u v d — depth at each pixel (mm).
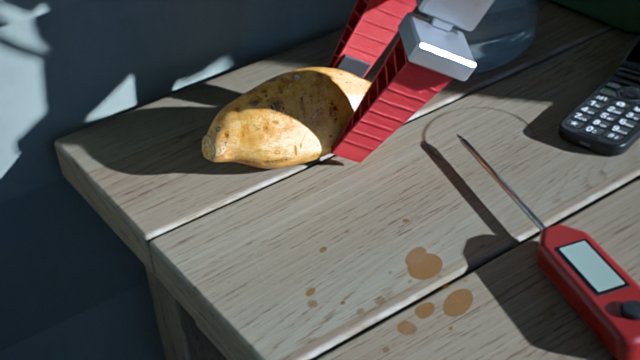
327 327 476
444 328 471
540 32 700
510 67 663
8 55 607
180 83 685
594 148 576
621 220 528
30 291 691
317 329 475
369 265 510
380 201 553
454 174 570
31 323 701
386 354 459
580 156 577
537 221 516
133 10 643
